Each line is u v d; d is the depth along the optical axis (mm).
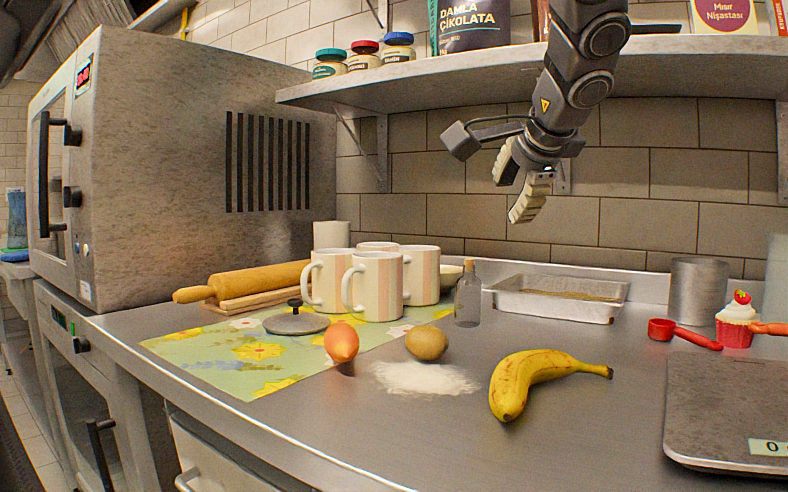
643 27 525
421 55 1010
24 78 2143
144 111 728
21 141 2681
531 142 393
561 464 288
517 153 409
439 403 402
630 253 789
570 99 321
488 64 644
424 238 1057
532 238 905
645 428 323
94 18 1824
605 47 268
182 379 435
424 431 350
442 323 671
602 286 782
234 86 892
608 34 258
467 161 973
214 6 1486
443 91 828
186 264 837
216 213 889
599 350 526
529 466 290
